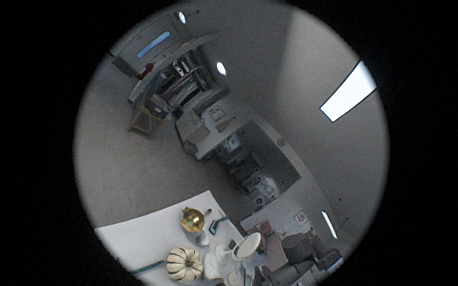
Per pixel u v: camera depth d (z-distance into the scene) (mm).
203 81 2827
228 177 4403
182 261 104
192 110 2411
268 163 5254
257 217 1767
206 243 249
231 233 463
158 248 118
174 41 1182
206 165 2936
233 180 4888
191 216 257
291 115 1328
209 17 515
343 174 741
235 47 1010
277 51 623
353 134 431
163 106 1207
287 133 1794
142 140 994
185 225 236
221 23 598
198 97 3237
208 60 2111
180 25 780
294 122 1371
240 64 1355
